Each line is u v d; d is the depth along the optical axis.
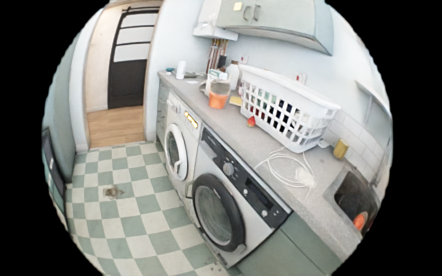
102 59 1.970
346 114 0.665
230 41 1.441
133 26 1.901
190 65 1.773
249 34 1.150
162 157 1.822
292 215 0.451
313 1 0.338
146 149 1.874
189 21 1.412
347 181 0.597
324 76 0.753
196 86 1.181
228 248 0.697
